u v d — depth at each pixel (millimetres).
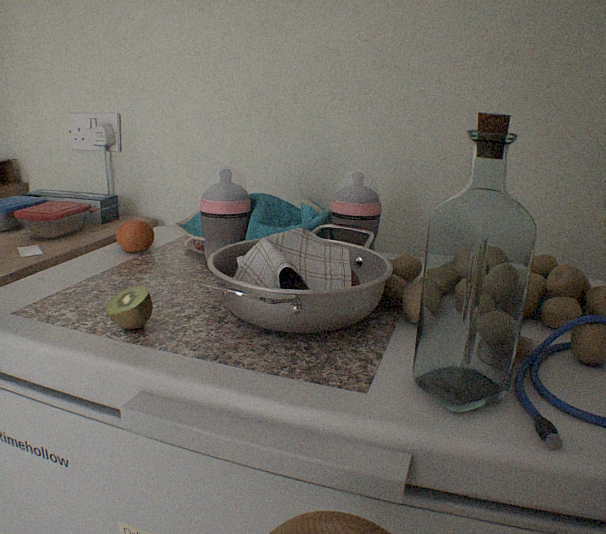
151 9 1029
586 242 865
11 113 1226
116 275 756
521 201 887
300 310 533
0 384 582
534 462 382
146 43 1053
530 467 383
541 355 528
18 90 1200
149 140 1109
